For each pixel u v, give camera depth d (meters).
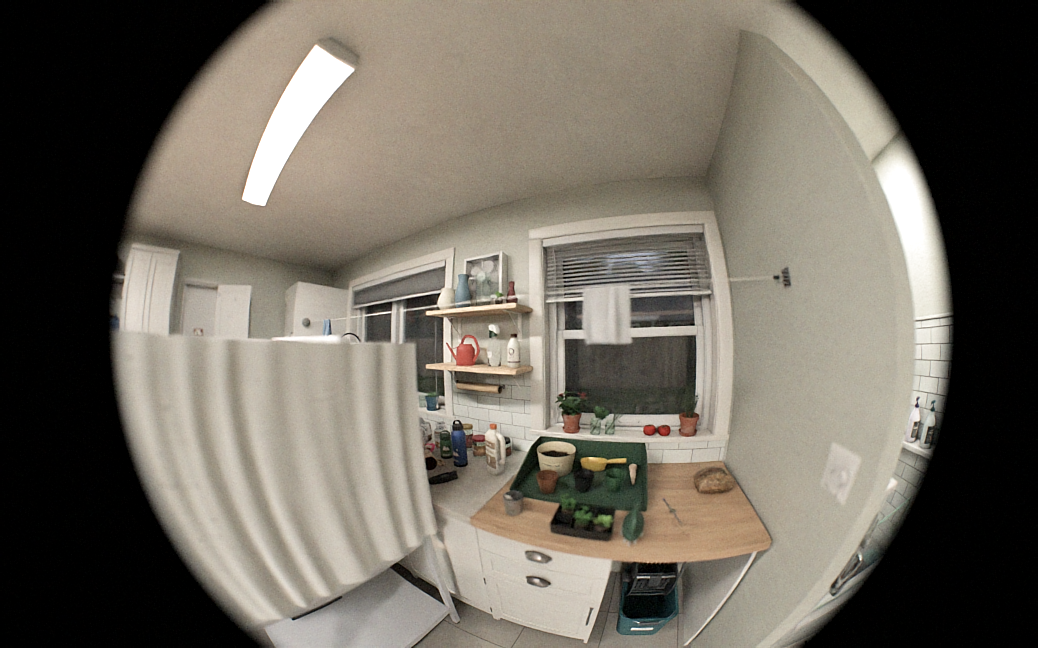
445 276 1.554
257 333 1.483
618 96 0.598
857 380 0.183
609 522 0.565
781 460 0.422
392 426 0.593
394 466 0.574
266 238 1.216
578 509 0.697
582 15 0.283
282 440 0.304
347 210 1.236
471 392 1.426
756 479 0.536
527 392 1.286
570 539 0.567
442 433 1.188
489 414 1.370
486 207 1.469
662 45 0.330
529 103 0.669
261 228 1.054
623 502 0.729
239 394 0.235
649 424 1.066
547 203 1.314
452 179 1.137
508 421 1.320
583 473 0.899
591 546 0.524
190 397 0.121
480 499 0.797
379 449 0.535
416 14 0.229
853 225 0.163
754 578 0.263
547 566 0.577
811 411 0.336
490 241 1.447
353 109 0.526
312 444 0.368
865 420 0.136
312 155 0.670
